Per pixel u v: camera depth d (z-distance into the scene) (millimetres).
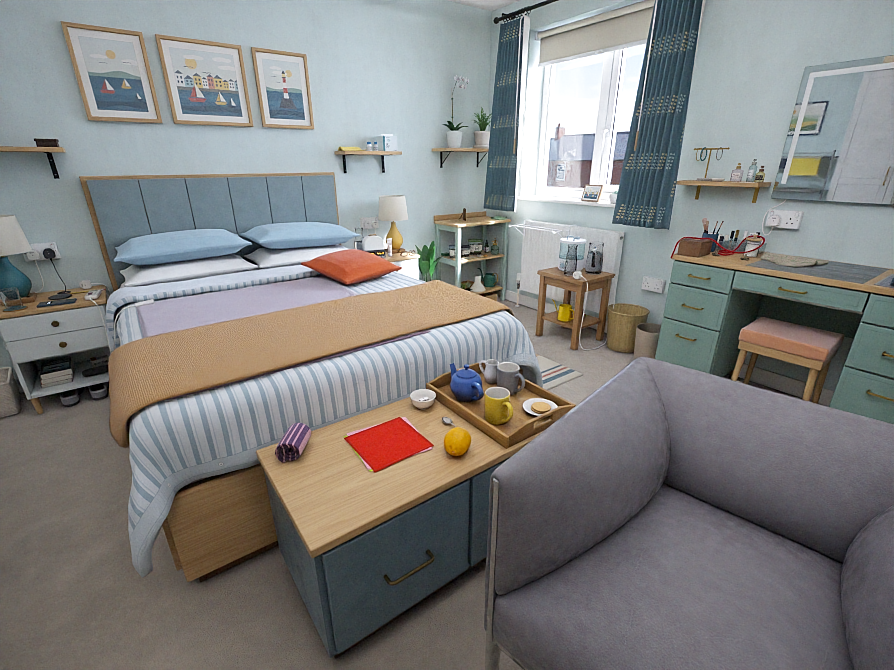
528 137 3620
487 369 1609
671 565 844
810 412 949
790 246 2328
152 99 2470
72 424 2216
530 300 3947
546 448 832
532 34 3338
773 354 2110
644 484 954
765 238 2410
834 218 2160
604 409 971
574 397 2453
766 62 2234
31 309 2152
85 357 2632
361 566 1050
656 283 2935
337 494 1101
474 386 1457
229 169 2809
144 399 1181
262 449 1275
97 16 2256
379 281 2434
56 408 2362
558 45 3247
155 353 1448
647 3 2659
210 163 2738
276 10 2703
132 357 1432
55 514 1648
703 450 1016
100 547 1506
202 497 1267
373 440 1306
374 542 1051
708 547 881
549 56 3328
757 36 2239
